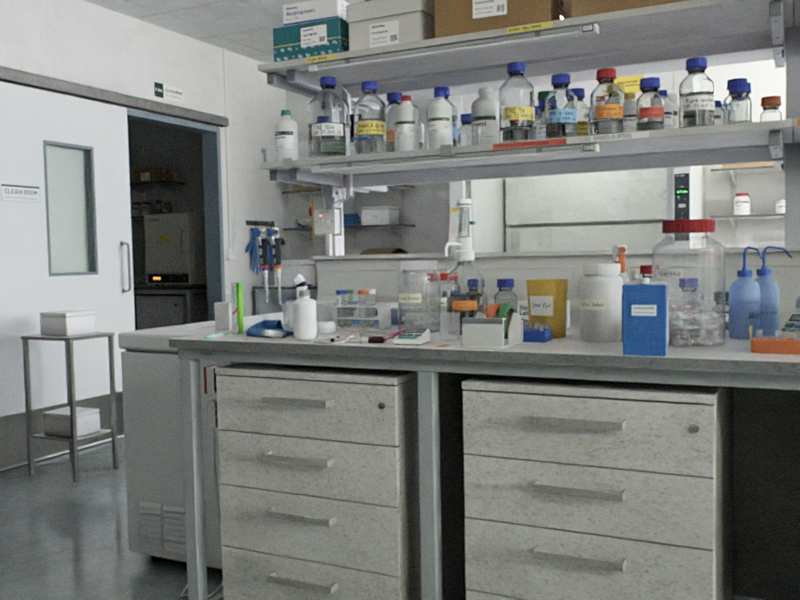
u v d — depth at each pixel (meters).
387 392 1.978
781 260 2.221
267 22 5.364
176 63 5.558
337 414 2.046
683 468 1.678
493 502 1.871
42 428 4.508
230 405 2.196
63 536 3.259
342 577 2.068
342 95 2.849
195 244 6.563
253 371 2.153
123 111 5.038
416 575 2.082
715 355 1.661
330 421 2.056
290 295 6.832
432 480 1.935
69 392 4.034
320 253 6.687
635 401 1.714
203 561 2.302
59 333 4.114
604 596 1.767
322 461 2.031
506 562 1.865
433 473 1.933
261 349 2.100
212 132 5.938
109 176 4.939
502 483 1.858
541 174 2.548
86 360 4.788
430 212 6.224
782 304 2.226
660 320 1.659
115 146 4.981
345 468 2.044
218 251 5.991
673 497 1.690
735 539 2.299
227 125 5.943
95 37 4.912
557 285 2.034
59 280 4.608
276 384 2.124
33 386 4.454
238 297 2.322
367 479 2.018
